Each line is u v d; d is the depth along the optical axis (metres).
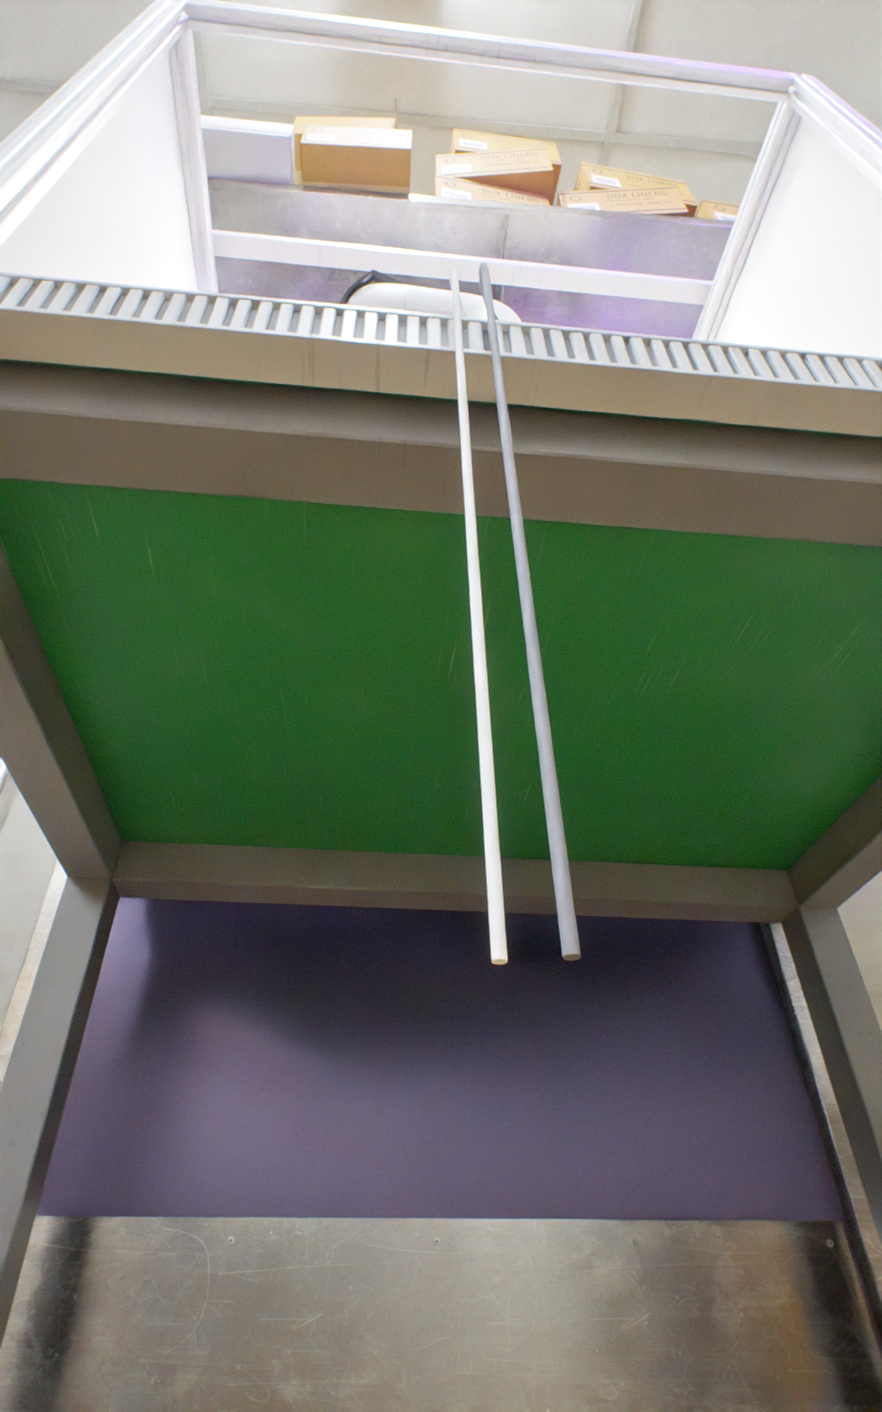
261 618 0.635
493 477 0.473
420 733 0.756
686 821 0.887
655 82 1.138
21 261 0.705
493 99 2.303
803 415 0.476
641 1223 0.836
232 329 0.435
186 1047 0.915
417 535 0.570
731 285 1.358
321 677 0.692
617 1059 0.942
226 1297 0.771
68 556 0.584
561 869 0.200
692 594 0.615
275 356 0.447
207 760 0.791
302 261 1.354
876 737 0.763
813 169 1.128
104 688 0.703
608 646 0.662
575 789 0.834
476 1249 0.810
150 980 0.961
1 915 0.985
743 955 1.038
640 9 2.142
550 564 0.591
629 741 0.767
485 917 1.046
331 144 1.685
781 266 1.203
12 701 0.638
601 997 0.989
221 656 0.670
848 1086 0.834
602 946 1.032
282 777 0.815
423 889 0.914
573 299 1.926
